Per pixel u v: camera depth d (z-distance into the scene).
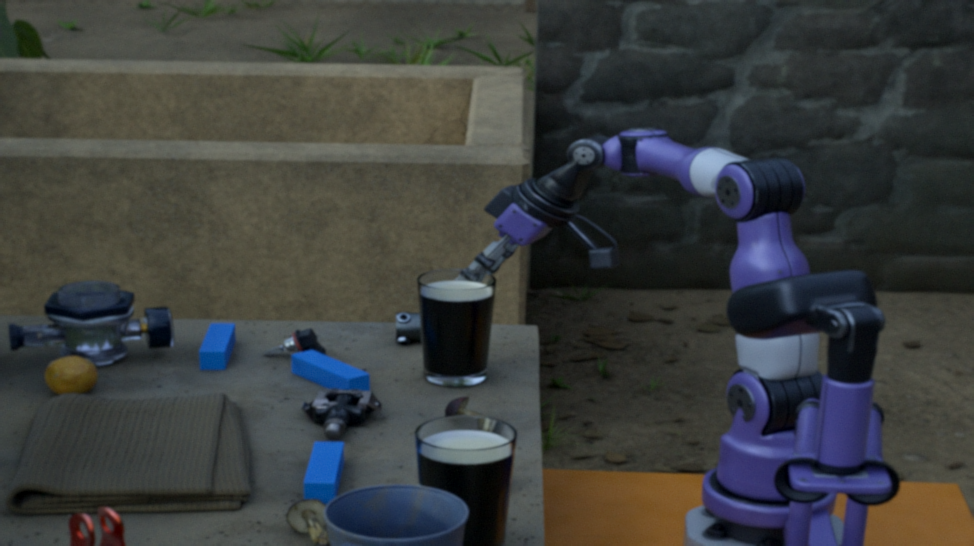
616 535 1.759
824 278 1.196
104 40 7.972
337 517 1.312
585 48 4.185
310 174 3.261
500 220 1.821
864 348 1.173
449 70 4.111
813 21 4.150
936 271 4.409
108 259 3.331
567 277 4.412
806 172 4.305
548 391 3.741
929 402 3.722
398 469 1.594
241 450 1.591
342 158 3.254
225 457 1.575
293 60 7.384
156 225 3.303
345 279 3.345
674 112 4.243
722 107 4.249
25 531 1.457
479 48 7.924
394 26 8.493
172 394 1.765
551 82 4.212
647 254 4.389
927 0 4.139
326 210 3.289
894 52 4.194
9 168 3.259
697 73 4.199
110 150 3.260
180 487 1.499
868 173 4.302
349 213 3.291
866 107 4.242
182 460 1.557
